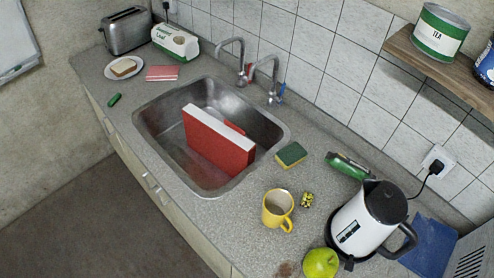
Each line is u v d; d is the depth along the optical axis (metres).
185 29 1.309
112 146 1.913
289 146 0.869
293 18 0.808
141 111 0.995
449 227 0.671
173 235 1.566
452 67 0.414
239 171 0.937
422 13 0.412
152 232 1.567
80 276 1.324
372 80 0.717
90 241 1.482
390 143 0.778
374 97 0.742
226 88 1.100
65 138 1.542
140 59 1.204
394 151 0.780
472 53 0.456
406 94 0.652
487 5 0.372
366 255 0.634
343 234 0.617
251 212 0.745
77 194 1.693
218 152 0.953
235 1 0.951
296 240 0.693
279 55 0.949
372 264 0.641
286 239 0.694
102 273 1.358
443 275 0.568
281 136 0.977
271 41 0.939
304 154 0.850
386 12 0.572
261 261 0.652
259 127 1.064
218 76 1.154
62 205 1.623
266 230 0.711
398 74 0.641
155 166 0.833
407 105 0.667
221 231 0.704
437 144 0.637
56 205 1.617
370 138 0.834
